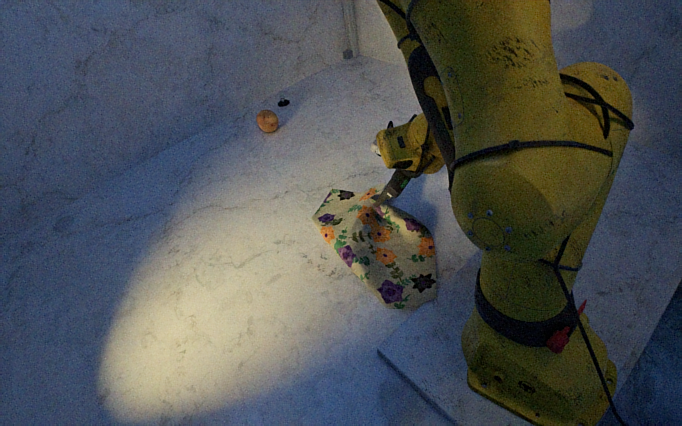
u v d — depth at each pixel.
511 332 0.479
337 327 0.687
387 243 0.808
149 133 1.186
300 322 0.706
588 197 0.309
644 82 0.836
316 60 1.471
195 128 1.277
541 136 0.298
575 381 0.470
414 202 0.887
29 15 0.863
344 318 0.698
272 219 0.919
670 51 0.761
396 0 0.494
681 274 0.644
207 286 0.801
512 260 0.332
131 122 1.138
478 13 0.305
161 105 1.175
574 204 0.299
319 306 0.724
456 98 0.346
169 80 1.160
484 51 0.313
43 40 0.906
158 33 1.084
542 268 0.416
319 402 0.597
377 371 0.619
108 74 1.043
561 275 0.415
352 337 0.668
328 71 1.481
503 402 0.528
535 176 0.290
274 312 0.730
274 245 0.856
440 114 0.521
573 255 0.413
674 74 0.777
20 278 0.907
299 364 0.647
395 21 0.518
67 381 0.681
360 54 1.549
